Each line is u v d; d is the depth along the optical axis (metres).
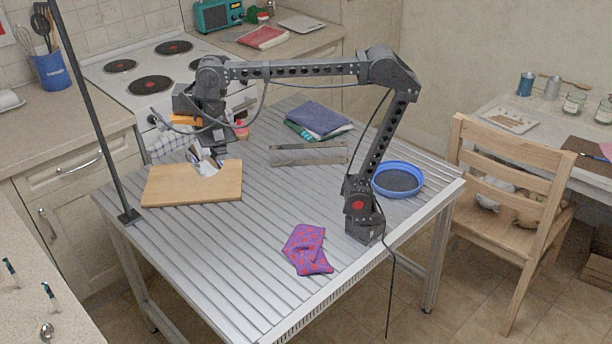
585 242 2.424
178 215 1.507
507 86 2.520
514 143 1.524
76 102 1.899
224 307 1.219
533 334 2.016
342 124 1.832
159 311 1.909
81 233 1.907
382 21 2.686
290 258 1.324
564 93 2.143
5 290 1.144
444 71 2.769
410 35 2.830
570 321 2.059
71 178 1.774
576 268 2.292
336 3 2.433
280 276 1.294
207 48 2.288
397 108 1.141
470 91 2.701
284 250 1.350
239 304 1.225
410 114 3.114
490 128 1.570
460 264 2.338
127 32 2.268
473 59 2.596
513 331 2.030
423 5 2.673
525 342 1.987
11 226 1.325
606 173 1.667
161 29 2.382
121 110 1.834
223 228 1.452
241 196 1.558
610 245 2.269
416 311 2.129
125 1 2.198
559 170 1.473
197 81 1.052
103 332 2.099
